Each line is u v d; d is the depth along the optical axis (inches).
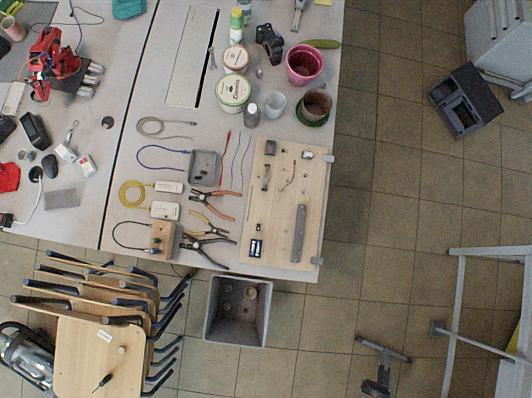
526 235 81.86
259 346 57.48
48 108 47.36
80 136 47.18
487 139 84.67
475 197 81.97
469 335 76.87
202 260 46.22
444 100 80.62
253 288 72.10
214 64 48.94
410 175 81.22
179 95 49.20
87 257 72.55
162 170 47.48
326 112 48.04
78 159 46.70
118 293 52.94
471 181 82.48
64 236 45.04
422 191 80.91
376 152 81.30
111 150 47.28
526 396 46.89
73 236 45.16
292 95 50.55
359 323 75.34
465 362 75.84
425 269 78.28
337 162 80.13
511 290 79.38
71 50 45.38
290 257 46.63
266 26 47.88
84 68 47.18
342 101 82.45
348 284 76.39
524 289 52.22
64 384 45.96
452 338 70.37
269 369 72.39
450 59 87.24
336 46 51.49
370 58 84.91
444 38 88.14
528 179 84.23
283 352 73.17
